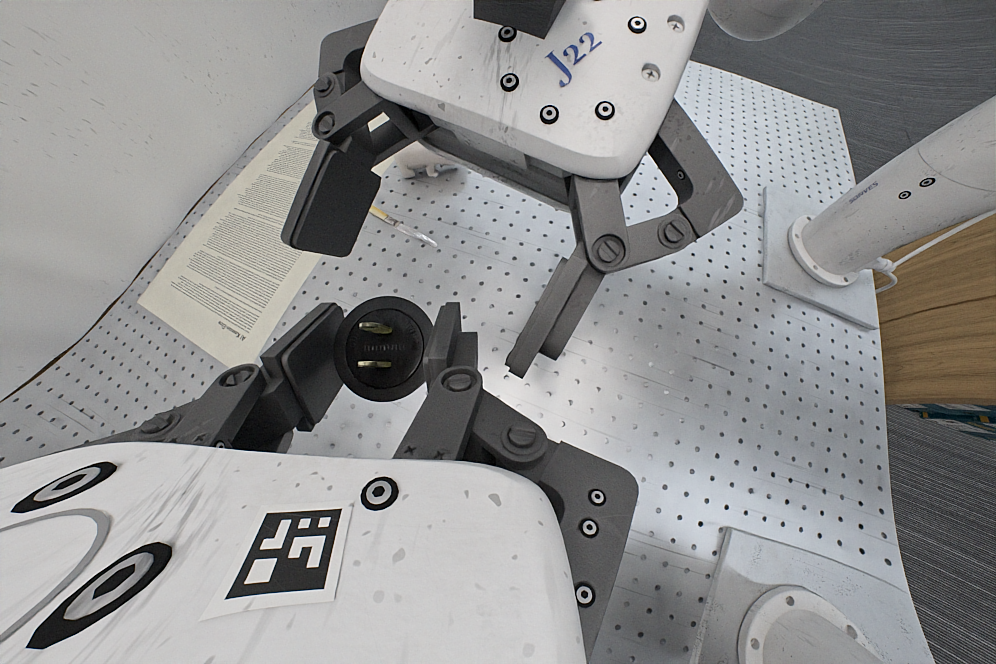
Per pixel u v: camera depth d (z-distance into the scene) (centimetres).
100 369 33.1
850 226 28.1
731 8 12.9
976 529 82.1
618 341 33.0
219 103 41.4
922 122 165.2
